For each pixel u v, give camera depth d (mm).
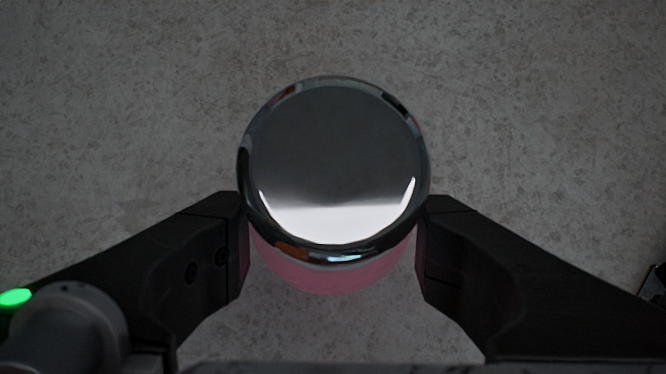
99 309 74
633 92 369
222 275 136
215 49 373
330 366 60
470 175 356
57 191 351
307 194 128
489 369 60
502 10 381
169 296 115
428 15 380
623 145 361
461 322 130
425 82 369
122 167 354
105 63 370
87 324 73
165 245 117
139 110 363
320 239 126
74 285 76
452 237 129
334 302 337
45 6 379
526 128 363
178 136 359
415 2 382
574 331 87
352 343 332
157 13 378
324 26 378
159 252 114
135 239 120
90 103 364
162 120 362
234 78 369
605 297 98
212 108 364
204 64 371
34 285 99
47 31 375
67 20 377
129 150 357
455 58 373
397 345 332
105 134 359
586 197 353
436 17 380
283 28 377
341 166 129
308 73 370
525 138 361
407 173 129
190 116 362
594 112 366
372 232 126
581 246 346
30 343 65
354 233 126
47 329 69
